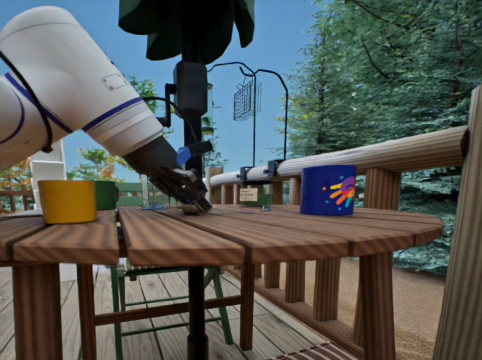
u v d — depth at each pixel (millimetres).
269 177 1139
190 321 602
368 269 441
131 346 1028
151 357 956
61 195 314
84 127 340
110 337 1095
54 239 205
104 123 327
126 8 462
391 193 680
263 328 1155
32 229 271
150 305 1410
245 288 913
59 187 312
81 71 293
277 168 1070
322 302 912
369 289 443
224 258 177
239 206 758
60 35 276
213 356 958
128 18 502
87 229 266
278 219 350
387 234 214
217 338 1079
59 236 221
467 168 503
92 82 301
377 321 438
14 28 265
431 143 555
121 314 802
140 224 307
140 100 342
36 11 263
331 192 400
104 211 581
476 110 481
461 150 511
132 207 770
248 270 897
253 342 1047
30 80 287
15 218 415
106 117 321
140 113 338
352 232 225
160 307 842
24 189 3290
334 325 883
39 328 282
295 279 1058
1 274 2010
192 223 320
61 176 1837
